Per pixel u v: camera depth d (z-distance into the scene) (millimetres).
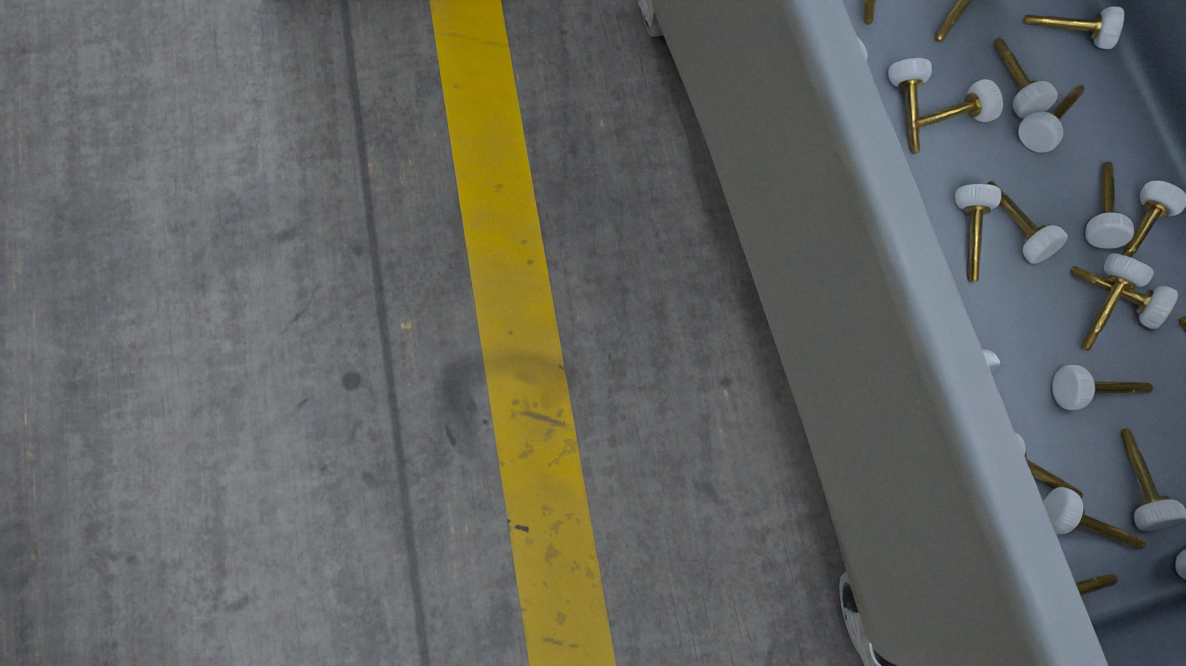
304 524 605
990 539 296
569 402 627
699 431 624
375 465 615
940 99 583
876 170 318
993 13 600
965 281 552
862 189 322
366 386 629
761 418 627
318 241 656
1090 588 495
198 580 595
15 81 685
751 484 615
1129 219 541
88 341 635
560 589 596
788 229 459
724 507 611
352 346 636
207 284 646
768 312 537
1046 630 280
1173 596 503
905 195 316
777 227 476
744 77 464
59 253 651
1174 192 543
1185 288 553
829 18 334
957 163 572
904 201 315
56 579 594
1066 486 514
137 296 643
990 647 353
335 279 649
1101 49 594
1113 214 540
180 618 589
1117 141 577
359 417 623
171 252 652
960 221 562
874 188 317
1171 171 572
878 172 318
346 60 693
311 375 631
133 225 657
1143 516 502
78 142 673
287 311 642
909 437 376
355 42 697
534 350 637
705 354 638
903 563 424
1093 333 536
